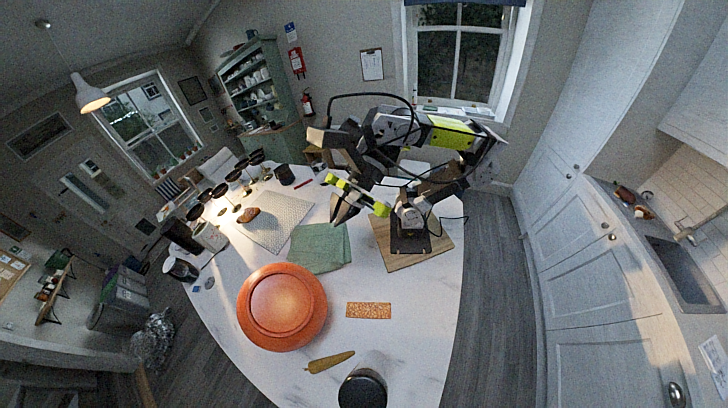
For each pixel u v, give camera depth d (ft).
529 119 3.227
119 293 2.094
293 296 0.892
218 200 2.621
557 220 2.512
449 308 1.061
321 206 2.125
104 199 2.937
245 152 10.445
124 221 3.909
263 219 2.041
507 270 3.420
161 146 5.582
